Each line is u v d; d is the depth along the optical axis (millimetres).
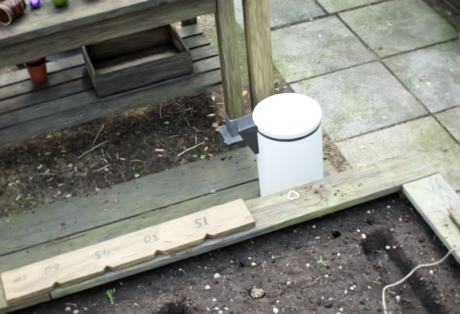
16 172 3744
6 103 3715
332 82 4071
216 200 3486
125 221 3435
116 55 3899
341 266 2393
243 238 2440
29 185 3667
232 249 2483
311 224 2532
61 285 2318
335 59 4226
